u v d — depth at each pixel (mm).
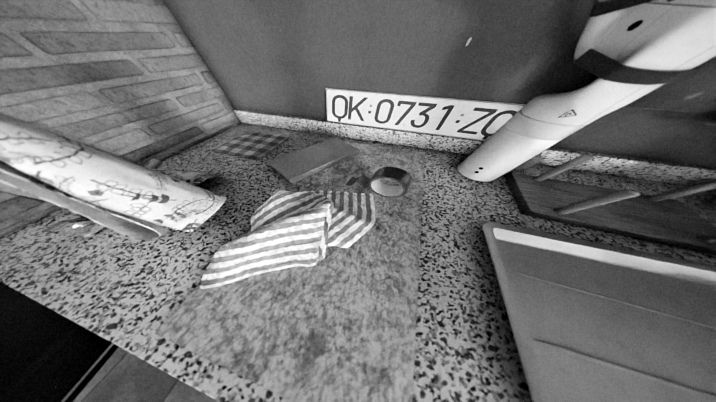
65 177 136
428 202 319
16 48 225
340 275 219
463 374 158
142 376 673
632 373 159
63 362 425
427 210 304
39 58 242
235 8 311
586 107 198
